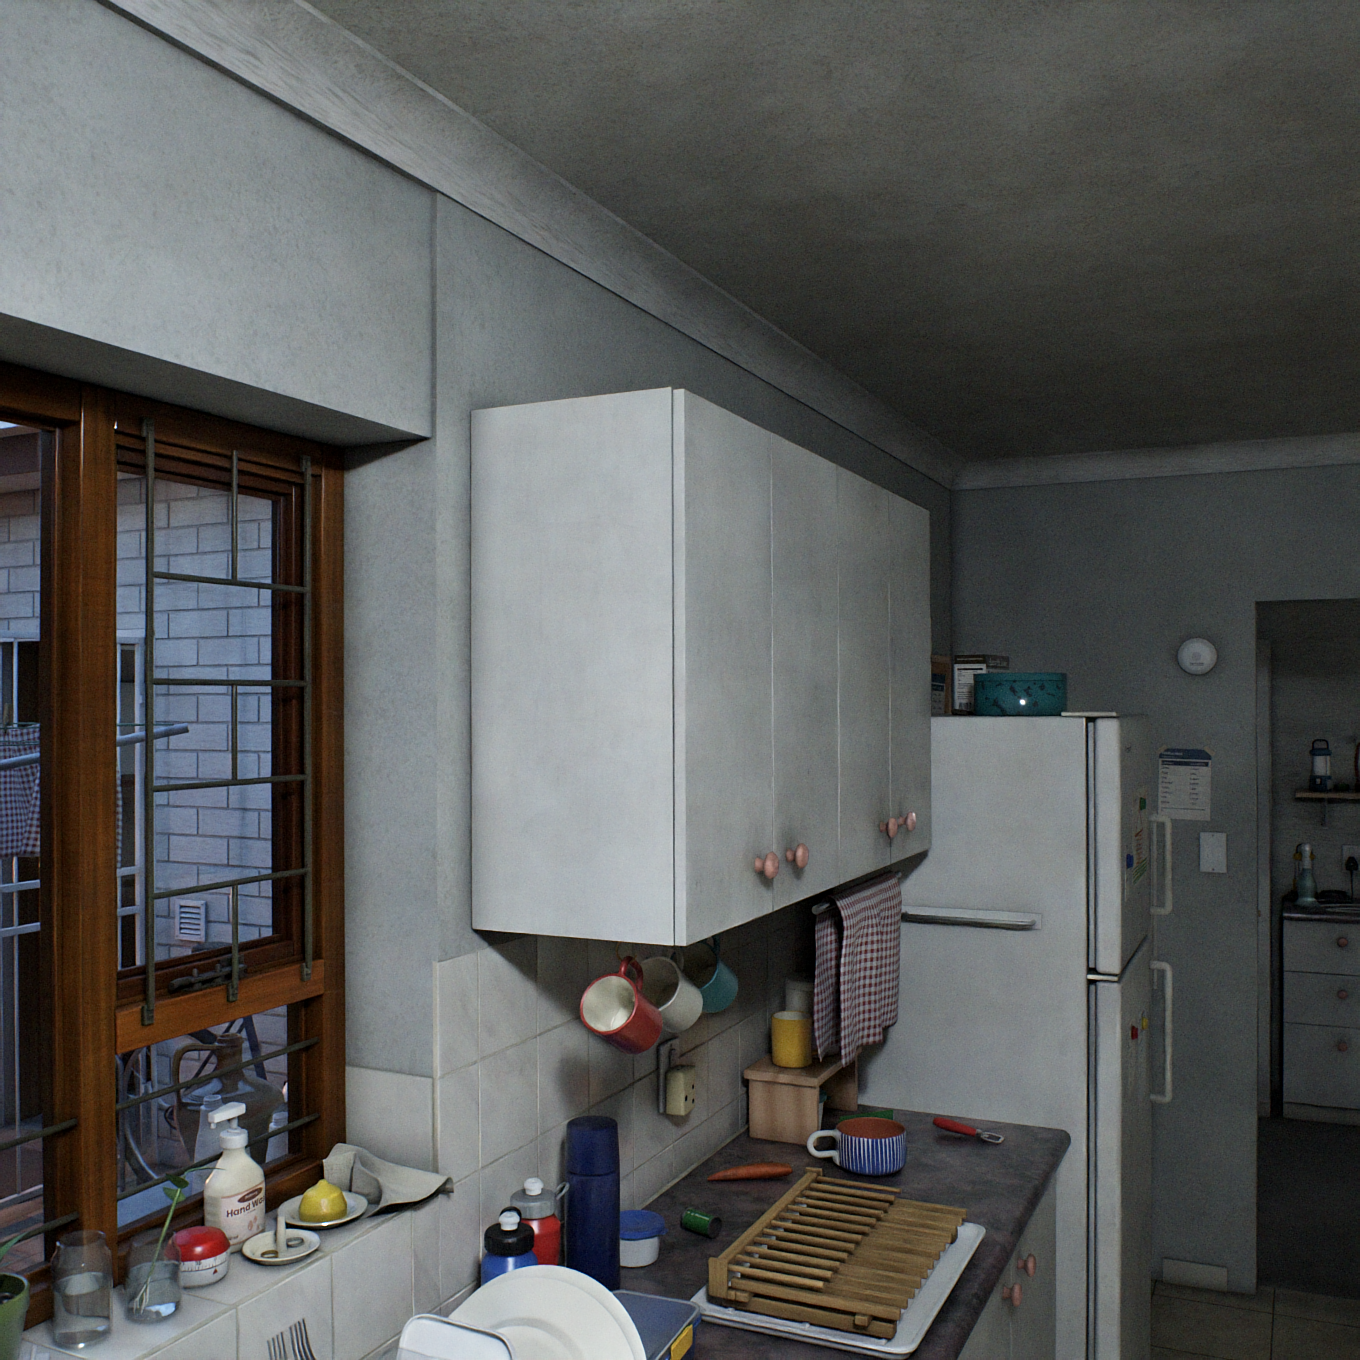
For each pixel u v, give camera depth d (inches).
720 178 73.77
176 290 52.30
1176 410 133.52
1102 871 104.30
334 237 60.99
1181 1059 154.27
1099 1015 104.31
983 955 108.26
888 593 96.74
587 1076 81.21
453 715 68.80
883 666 95.41
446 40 57.92
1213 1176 152.58
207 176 53.80
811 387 117.71
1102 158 70.91
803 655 80.20
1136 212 78.86
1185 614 154.59
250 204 56.05
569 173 72.95
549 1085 77.12
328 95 59.45
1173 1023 154.70
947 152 70.23
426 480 67.88
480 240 71.38
